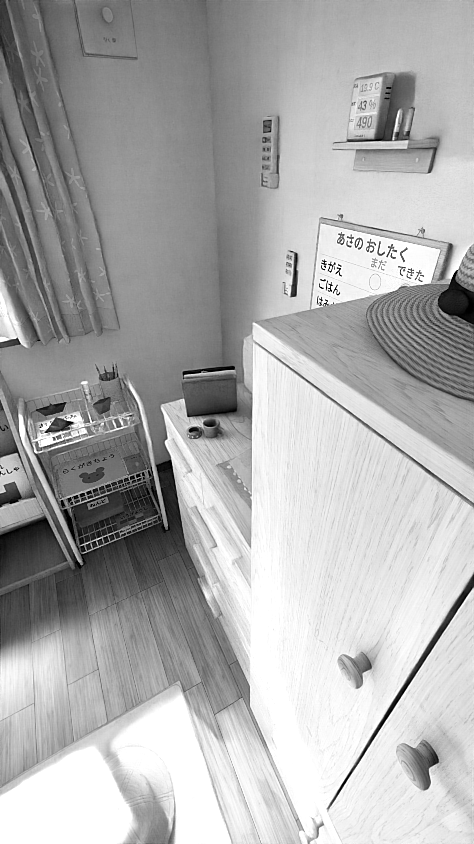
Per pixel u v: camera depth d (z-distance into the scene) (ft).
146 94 4.076
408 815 1.441
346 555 1.296
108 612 4.921
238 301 5.199
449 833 1.224
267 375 1.439
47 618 4.878
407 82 2.316
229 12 3.637
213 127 4.488
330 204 3.153
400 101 2.385
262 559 2.144
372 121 2.397
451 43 2.054
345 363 1.136
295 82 3.127
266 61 3.367
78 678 4.323
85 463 5.316
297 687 2.241
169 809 3.438
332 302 3.392
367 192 2.791
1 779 3.666
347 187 2.944
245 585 3.010
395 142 2.220
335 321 1.407
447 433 0.853
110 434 6.107
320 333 1.320
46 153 3.577
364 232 2.859
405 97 2.351
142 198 4.562
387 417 0.929
